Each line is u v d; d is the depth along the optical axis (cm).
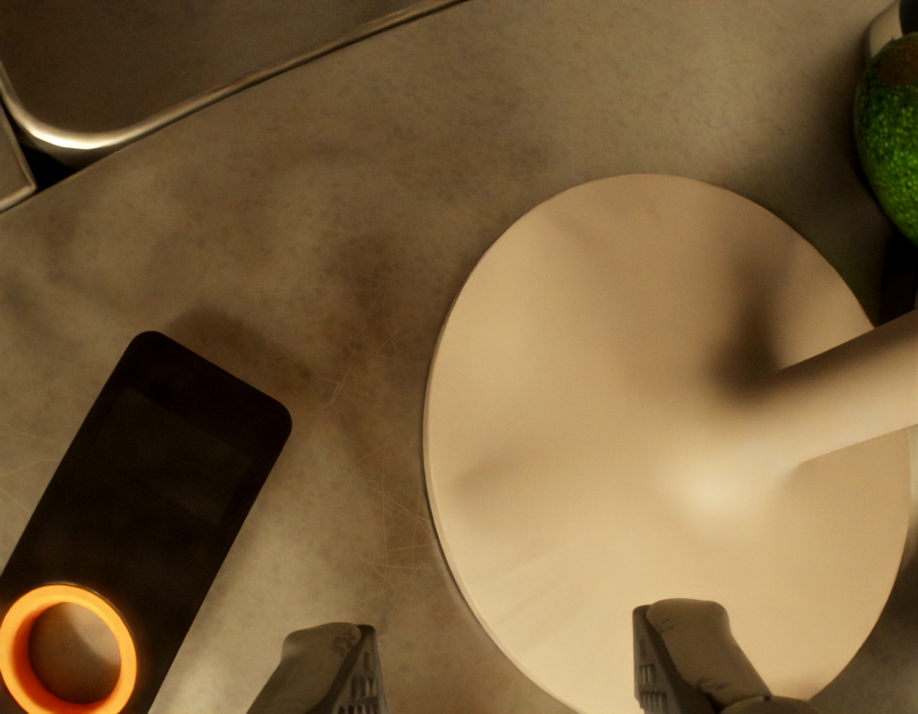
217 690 17.3
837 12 31.5
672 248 23.2
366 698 11.0
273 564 18.5
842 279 26.7
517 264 21.8
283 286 20.5
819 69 29.7
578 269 22.1
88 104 33.0
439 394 20.3
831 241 27.0
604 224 23.0
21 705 14.2
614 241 22.8
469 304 21.2
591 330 21.4
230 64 35.7
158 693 16.8
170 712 16.8
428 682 18.8
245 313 20.0
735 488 20.1
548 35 25.6
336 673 10.3
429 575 19.6
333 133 22.2
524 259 21.9
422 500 20.1
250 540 18.5
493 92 24.2
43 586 15.1
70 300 18.7
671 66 26.9
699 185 24.8
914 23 27.9
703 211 24.3
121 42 34.3
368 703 11.1
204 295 19.8
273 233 20.8
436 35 24.2
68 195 19.3
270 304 20.3
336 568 19.0
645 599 19.8
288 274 20.7
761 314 23.2
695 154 26.0
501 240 22.1
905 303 25.6
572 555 19.7
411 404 20.7
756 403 19.1
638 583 19.8
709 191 24.8
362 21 38.6
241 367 19.6
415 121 23.1
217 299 19.9
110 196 19.7
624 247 22.7
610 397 20.8
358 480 19.8
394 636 18.9
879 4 33.0
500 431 20.2
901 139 22.9
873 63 24.0
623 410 20.7
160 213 20.0
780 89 28.5
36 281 18.5
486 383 20.5
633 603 19.7
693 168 25.8
